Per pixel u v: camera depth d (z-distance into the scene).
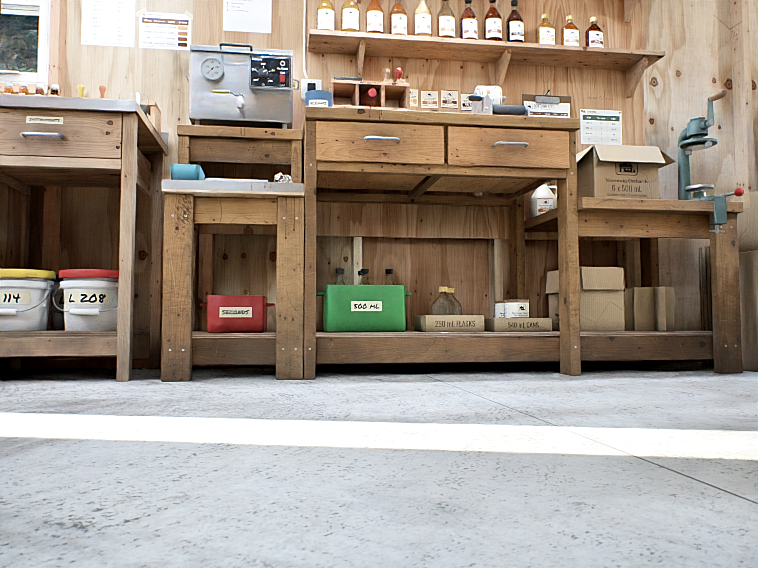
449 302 2.983
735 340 2.403
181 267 2.132
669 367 2.699
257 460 0.929
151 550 0.567
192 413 1.394
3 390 1.854
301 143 2.474
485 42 2.780
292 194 2.170
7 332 2.073
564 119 2.328
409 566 0.530
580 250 3.092
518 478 0.822
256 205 2.219
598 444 1.044
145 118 2.290
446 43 2.769
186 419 1.311
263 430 1.180
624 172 2.549
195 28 2.794
